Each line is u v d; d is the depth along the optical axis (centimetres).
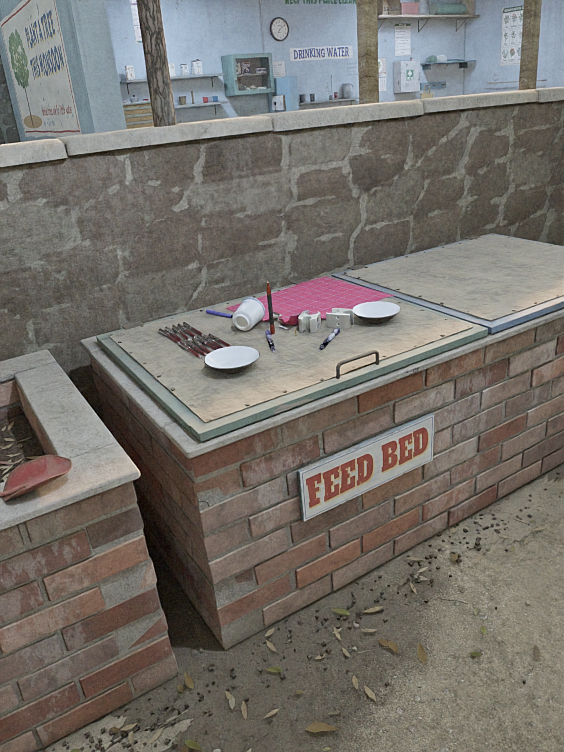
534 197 295.6
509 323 169.4
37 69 504.1
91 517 120.3
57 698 130.2
